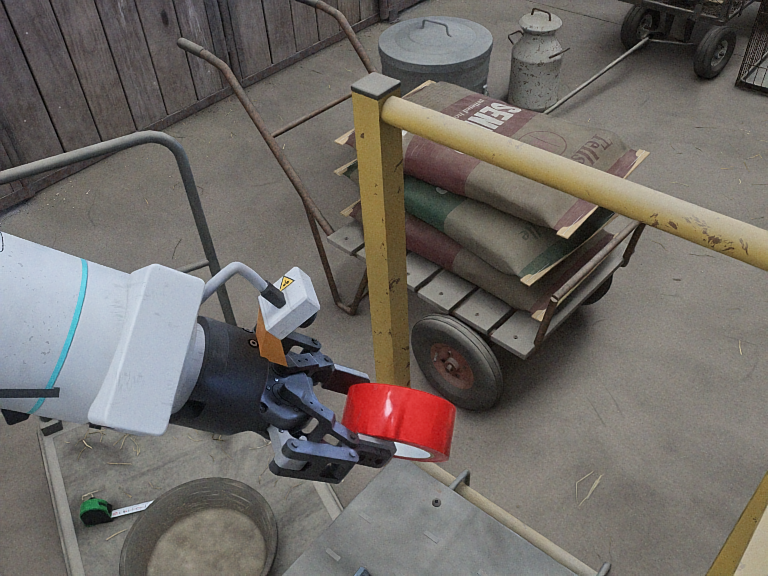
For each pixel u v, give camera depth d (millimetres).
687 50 3849
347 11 4083
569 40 4004
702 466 1972
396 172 660
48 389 389
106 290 413
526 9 4351
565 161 520
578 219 1691
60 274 399
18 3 2724
